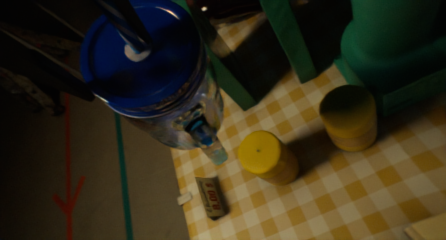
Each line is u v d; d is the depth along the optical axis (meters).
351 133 0.339
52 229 1.877
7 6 4.580
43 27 3.480
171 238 1.372
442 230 0.229
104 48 0.158
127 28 0.133
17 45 0.119
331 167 0.419
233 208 0.474
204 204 0.458
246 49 0.598
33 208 2.086
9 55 0.107
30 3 4.106
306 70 0.462
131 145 1.789
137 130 1.815
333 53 0.488
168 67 0.150
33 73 0.116
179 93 0.147
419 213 0.347
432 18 0.316
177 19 0.157
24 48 0.123
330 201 0.402
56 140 2.288
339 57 0.474
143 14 0.161
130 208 1.586
